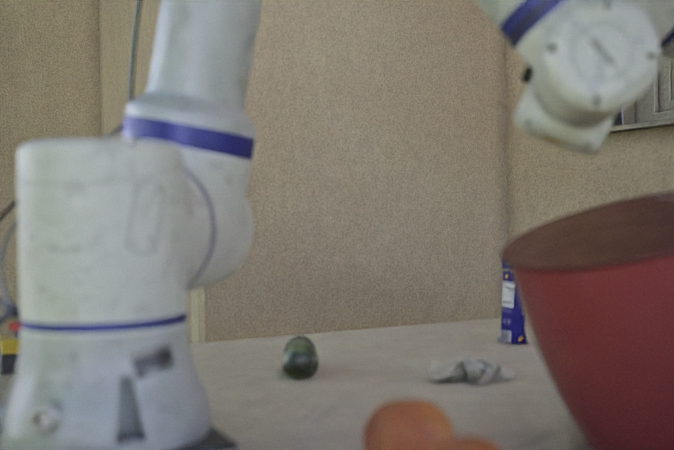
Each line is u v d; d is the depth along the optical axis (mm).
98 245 749
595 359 770
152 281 773
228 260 1004
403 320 2215
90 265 748
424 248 2246
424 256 2246
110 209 751
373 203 2172
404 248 2216
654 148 1914
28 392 757
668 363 743
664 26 883
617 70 725
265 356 1493
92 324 748
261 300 2027
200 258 892
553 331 798
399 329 1820
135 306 762
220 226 938
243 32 970
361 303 2156
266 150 2033
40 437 735
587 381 788
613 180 2025
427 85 2250
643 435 780
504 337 1596
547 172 2227
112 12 2709
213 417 1040
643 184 1944
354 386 1217
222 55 956
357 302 2150
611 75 726
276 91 2045
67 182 747
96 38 2878
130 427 765
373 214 2172
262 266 2028
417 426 722
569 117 814
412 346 1581
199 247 876
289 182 2061
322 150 2103
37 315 761
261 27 2026
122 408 762
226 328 1985
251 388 1214
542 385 1203
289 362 1265
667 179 1884
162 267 783
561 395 843
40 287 758
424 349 1543
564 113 804
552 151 2209
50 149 751
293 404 1106
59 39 2822
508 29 790
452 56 2288
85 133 2861
